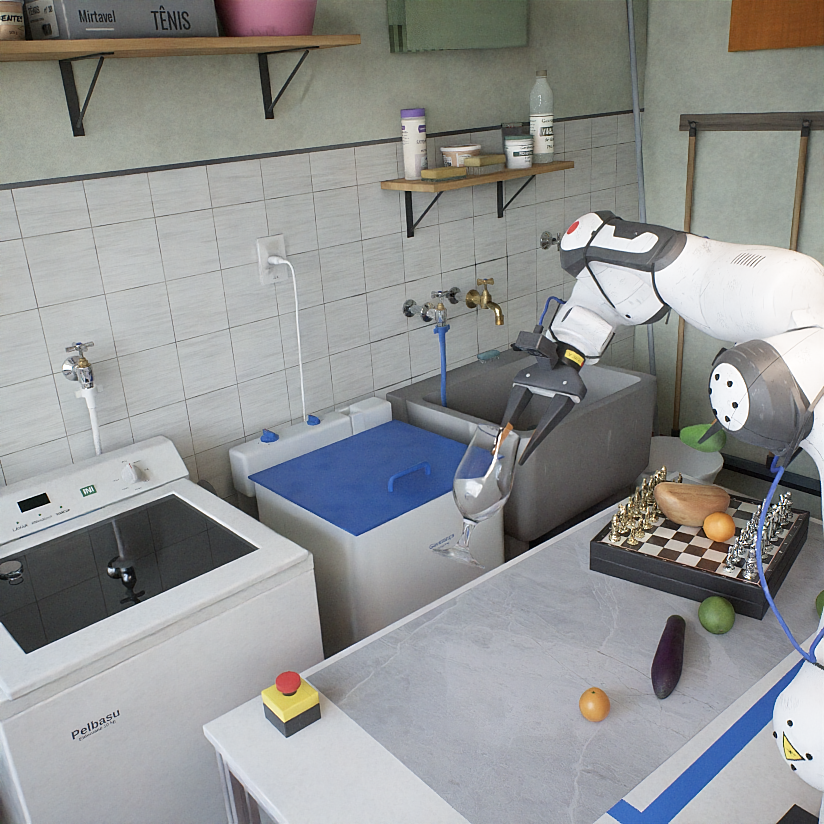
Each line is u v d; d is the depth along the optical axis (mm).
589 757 1267
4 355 1793
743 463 3136
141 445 1950
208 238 2047
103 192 1853
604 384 2657
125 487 1864
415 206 2465
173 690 1473
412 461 2114
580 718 1345
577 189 2943
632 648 1499
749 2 2612
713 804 1174
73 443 1940
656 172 3124
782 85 2705
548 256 2922
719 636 1515
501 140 2638
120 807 1456
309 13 1833
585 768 1248
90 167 1822
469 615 1622
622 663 1463
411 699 1411
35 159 1745
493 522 2096
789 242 2832
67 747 1360
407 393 2536
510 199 2655
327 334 2357
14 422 1840
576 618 1592
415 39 2187
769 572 1580
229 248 2091
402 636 1574
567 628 1565
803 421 781
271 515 2057
